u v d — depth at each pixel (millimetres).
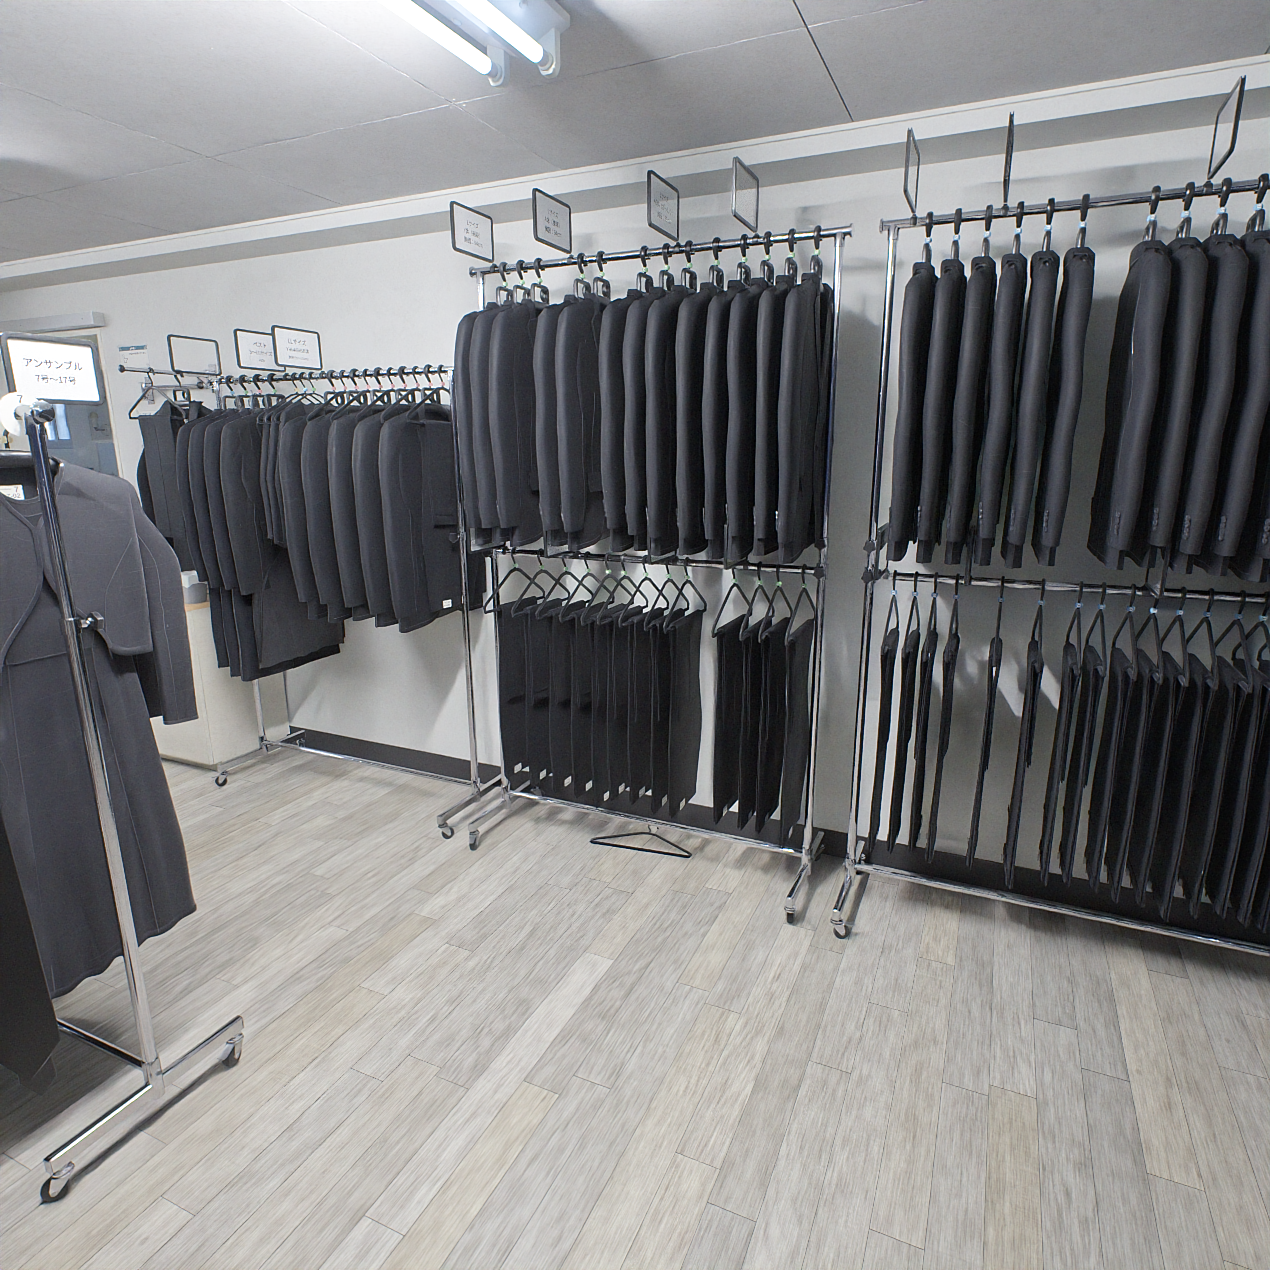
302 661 3617
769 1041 2070
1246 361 1736
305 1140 1780
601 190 2609
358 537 2989
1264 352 1680
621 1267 1503
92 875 1709
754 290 2231
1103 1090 1909
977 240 2366
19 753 1567
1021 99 2052
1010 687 2607
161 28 1710
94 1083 1941
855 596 2752
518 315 2540
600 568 3147
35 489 1580
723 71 1916
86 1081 1947
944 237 2400
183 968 2367
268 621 3386
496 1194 1650
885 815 2883
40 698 1591
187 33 1731
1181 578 2341
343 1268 1503
